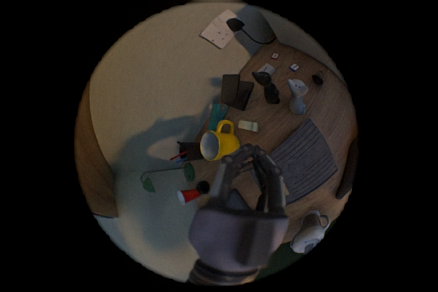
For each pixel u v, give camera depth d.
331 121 0.092
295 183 0.140
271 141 0.221
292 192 0.142
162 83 0.201
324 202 0.083
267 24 0.090
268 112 0.223
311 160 0.118
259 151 0.121
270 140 0.224
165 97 0.241
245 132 0.279
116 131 0.199
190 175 0.499
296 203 0.151
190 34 0.114
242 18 0.081
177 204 0.449
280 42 0.127
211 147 0.310
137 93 0.175
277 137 0.209
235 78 0.212
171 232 0.301
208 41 0.151
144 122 0.259
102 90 0.077
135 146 0.302
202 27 0.103
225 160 0.103
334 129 0.087
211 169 0.392
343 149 0.062
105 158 0.212
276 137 0.211
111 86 0.097
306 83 0.127
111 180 0.237
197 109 0.346
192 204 0.500
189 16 0.057
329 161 0.083
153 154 0.403
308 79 0.118
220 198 0.069
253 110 0.256
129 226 0.176
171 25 0.066
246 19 0.084
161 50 0.121
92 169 0.087
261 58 0.207
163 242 0.227
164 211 0.374
